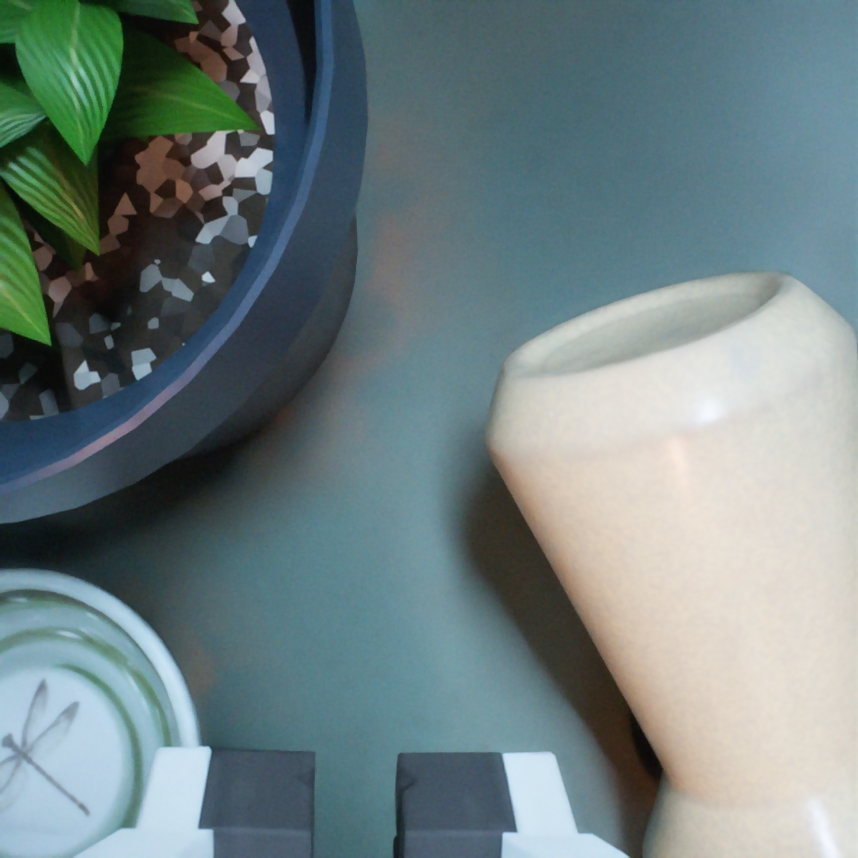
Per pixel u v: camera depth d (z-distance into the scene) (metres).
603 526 0.275
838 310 0.369
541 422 0.276
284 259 0.265
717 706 0.287
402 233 0.392
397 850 0.142
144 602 0.389
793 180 0.376
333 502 0.385
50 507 0.287
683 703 0.290
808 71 0.379
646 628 0.284
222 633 0.385
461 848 0.126
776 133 0.379
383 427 0.385
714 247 0.377
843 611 0.285
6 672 0.384
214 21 0.317
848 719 0.292
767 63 0.382
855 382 0.281
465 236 0.389
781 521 0.271
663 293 0.317
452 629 0.374
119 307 0.309
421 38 0.399
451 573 0.376
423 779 0.134
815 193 0.374
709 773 0.297
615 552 0.277
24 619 0.381
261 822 0.126
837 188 0.374
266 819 0.126
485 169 0.391
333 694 0.377
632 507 0.270
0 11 0.228
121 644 0.373
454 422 0.382
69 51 0.211
